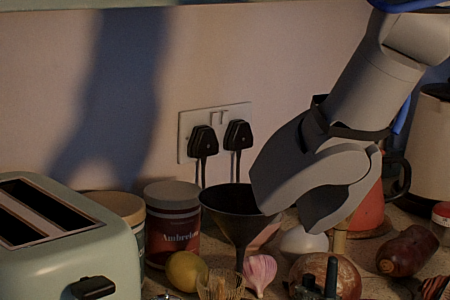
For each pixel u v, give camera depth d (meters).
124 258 0.732
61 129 1.036
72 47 1.014
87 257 0.702
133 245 0.744
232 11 1.179
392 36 0.633
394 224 1.287
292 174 0.695
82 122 1.055
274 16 1.240
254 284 1.010
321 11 1.309
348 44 1.377
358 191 0.714
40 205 0.846
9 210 0.779
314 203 0.757
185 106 1.167
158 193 1.058
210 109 1.189
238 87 1.228
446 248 1.197
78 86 1.036
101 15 1.031
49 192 0.836
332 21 1.333
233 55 1.204
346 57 1.382
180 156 1.175
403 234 1.111
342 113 0.679
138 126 1.119
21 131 0.998
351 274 0.969
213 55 1.177
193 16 1.132
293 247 1.082
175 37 1.121
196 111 1.172
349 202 0.722
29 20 0.965
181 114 1.154
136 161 1.133
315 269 0.961
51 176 1.045
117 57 1.064
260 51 1.239
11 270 0.662
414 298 1.027
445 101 1.266
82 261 0.698
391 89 0.655
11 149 0.995
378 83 0.654
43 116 1.013
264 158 0.745
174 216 1.044
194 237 1.073
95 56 1.041
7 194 0.824
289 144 0.725
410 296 1.032
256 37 1.226
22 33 0.963
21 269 0.663
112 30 1.048
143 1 0.840
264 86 1.266
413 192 1.345
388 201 1.293
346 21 1.357
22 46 0.968
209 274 1.073
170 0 0.863
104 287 0.682
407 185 1.291
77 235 0.726
